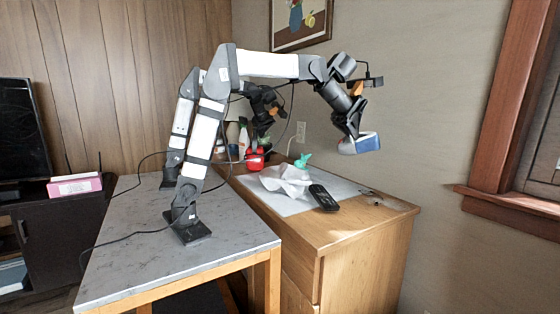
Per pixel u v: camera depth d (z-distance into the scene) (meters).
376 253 0.645
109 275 0.439
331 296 0.577
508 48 0.497
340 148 0.747
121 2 1.456
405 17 0.684
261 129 1.094
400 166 0.752
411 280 0.766
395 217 0.633
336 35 0.921
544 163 0.524
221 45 0.494
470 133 0.581
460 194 0.615
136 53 1.554
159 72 1.648
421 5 0.643
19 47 1.276
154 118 1.698
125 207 0.713
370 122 0.831
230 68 0.509
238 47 1.779
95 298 0.388
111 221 0.631
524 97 0.493
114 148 1.611
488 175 0.553
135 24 1.517
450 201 0.638
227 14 1.796
